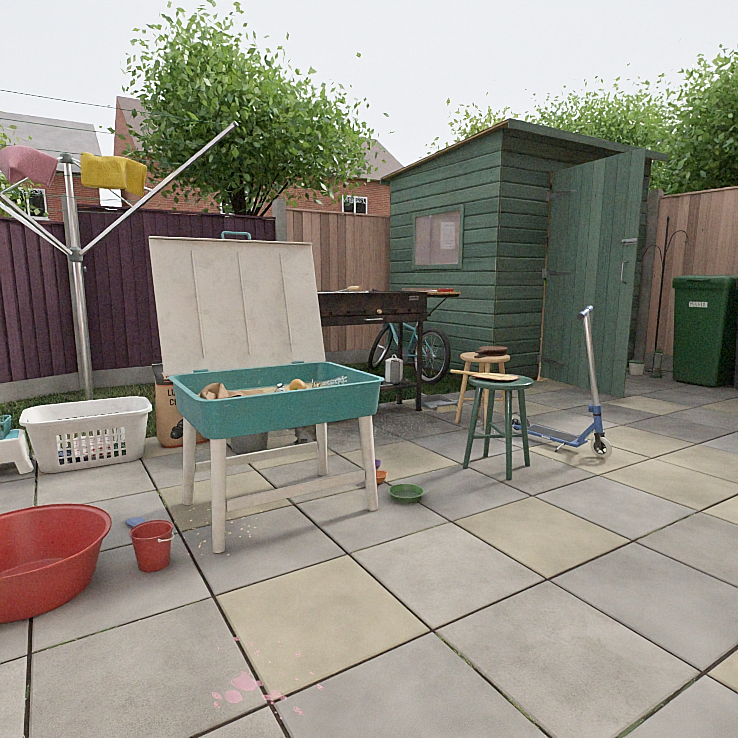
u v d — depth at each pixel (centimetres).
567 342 443.6
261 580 161.7
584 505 214.9
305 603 149.6
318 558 173.8
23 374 399.5
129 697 115.9
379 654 130.3
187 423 206.6
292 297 241.0
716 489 231.5
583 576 163.9
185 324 215.0
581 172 417.3
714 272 494.0
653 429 324.3
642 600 151.6
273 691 117.8
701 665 126.0
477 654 129.4
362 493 226.5
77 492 226.8
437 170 483.6
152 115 635.9
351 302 325.1
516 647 131.9
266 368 228.4
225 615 145.1
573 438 284.4
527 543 183.9
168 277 213.3
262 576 163.1
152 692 117.3
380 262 575.7
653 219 533.3
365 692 117.6
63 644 132.7
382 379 200.5
